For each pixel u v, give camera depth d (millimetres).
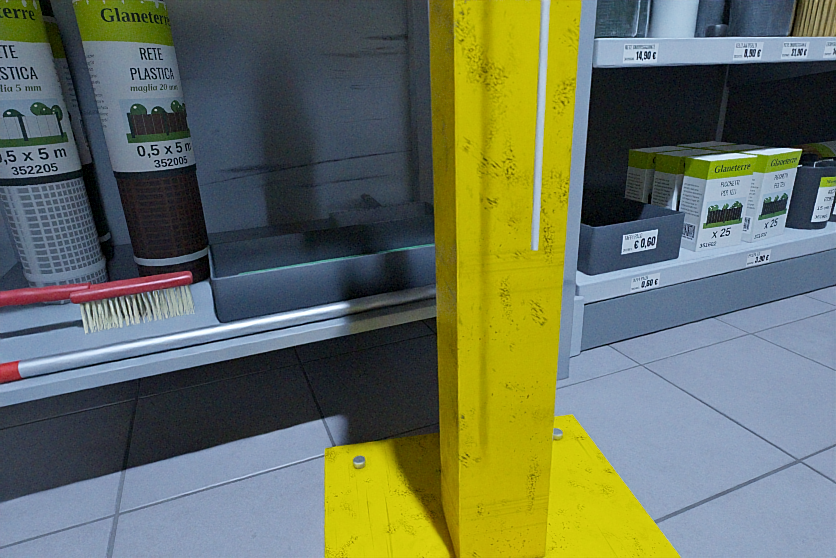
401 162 1428
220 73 1195
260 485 737
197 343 705
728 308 1194
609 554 595
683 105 1690
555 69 410
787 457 751
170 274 805
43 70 778
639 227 1048
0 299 710
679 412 860
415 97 1317
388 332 1175
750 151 1187
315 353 1095
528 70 407
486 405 509
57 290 736
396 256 845
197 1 1135
